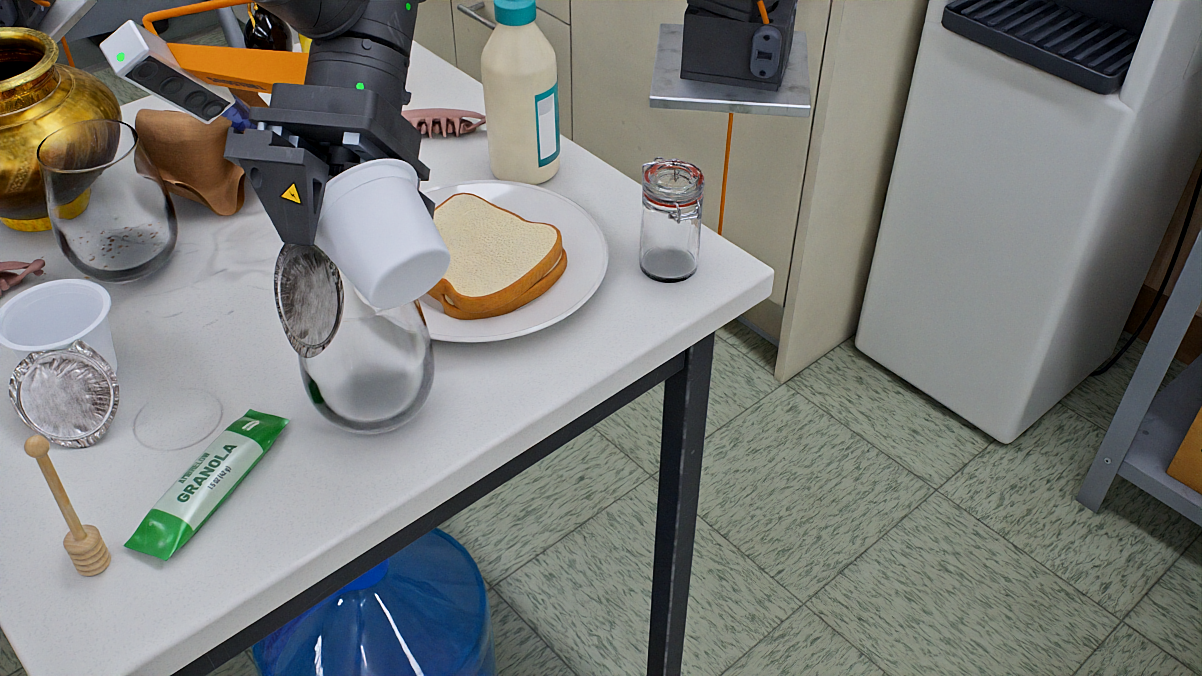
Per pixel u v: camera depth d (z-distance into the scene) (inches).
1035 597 60.18
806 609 59.48
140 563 26.18
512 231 33.84
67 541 25.37
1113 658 57.46
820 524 63.71
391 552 30.93
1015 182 58.06
